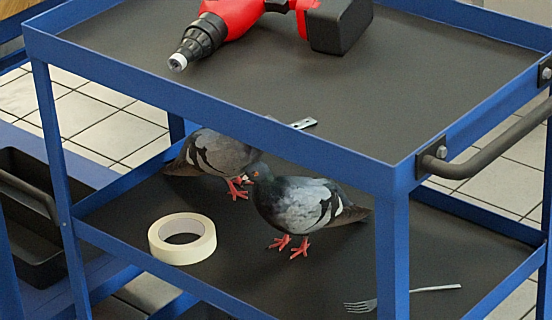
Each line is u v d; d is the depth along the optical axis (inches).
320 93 74.78
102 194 91.10
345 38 78.01
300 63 78.04
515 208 122.34
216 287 82.72
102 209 91.03
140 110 142.29
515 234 85.22
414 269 83.13
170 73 77.91
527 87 72.81
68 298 101.74
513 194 124.33
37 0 86.74
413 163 65.76
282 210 81.90
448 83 74.92
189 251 84.44
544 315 85.51
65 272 103.65
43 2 89.31
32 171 115.32
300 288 82.13
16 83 149.28
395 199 65.59
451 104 72.86
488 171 127.99
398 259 68.05
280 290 82.08
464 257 83.90
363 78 76.01
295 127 71.38
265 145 70.33
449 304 79.93
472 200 123.87
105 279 103.56
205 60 79.07
